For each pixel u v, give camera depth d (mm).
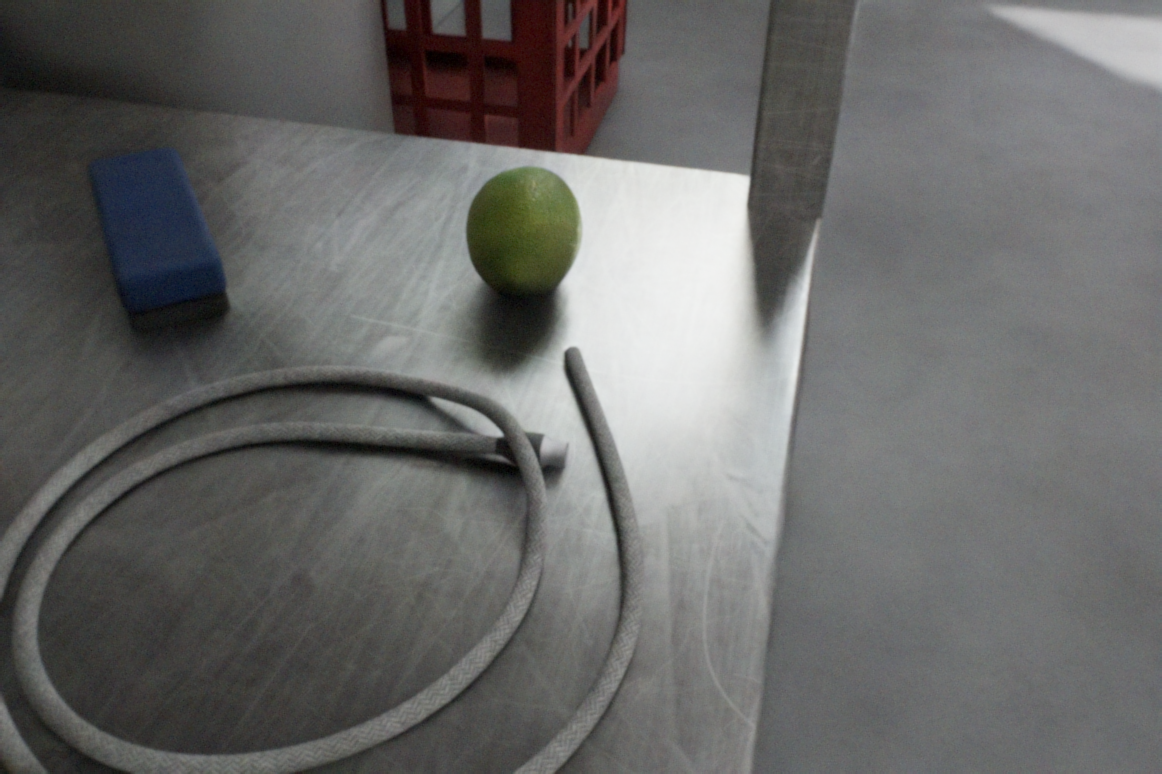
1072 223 888
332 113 675
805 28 441
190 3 586
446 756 272
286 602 311
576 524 337
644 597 314
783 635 550
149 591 314
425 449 364
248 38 612
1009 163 974
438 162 532
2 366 398
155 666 293
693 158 976
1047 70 1148
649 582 319
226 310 427
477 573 321
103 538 331
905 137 1015
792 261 462
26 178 515
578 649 299
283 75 636
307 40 637
